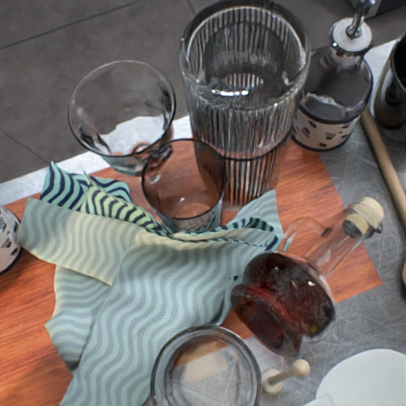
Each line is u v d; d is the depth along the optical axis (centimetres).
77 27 157.5
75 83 150.9
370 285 46.4
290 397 43.7
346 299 46.2
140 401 42.6
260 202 46.2
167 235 39.5
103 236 45.3
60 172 48.3
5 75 153.0
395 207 48.8
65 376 45.1
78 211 47.9
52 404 44.4
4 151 144.7
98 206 46.4
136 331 42.8
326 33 152.4
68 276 46.7
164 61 151.9
